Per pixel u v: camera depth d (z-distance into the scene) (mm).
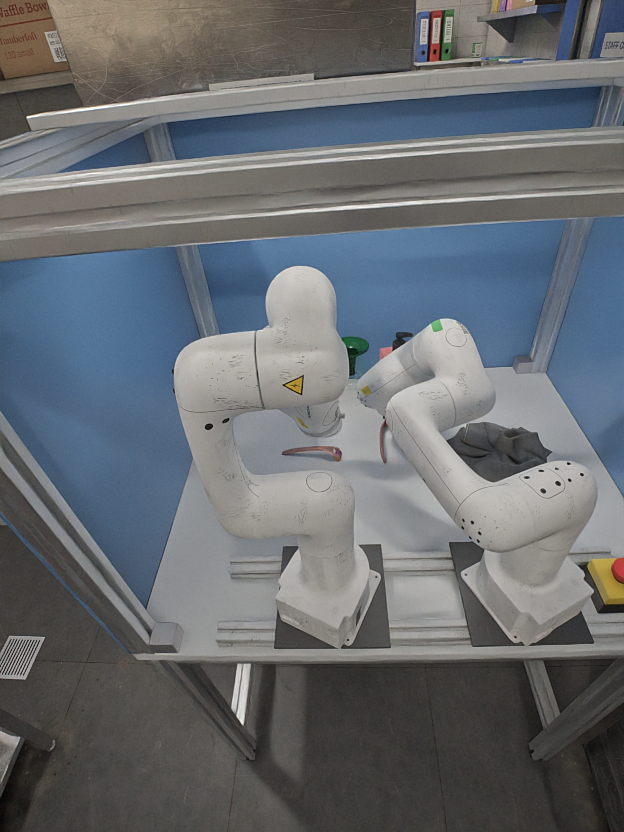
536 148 221
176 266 973
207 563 816
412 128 840
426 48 3296
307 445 1033
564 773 1191
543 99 800
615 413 866
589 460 927
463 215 244
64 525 502
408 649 673
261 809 1190
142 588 749
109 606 584
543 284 1043
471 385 633
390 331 1140
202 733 1342
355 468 966
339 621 605
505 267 1018
